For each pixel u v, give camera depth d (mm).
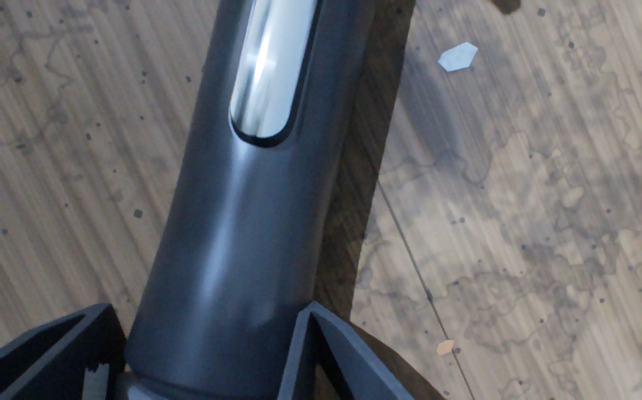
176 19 136
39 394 93
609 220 144
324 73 109
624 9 140
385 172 141
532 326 145
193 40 137
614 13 140
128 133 138
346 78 114
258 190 107
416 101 140
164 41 137
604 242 144
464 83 140
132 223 140
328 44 109
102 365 115
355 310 143
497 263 144
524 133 142
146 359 107
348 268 142
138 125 138
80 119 137
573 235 144
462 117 141
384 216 142
